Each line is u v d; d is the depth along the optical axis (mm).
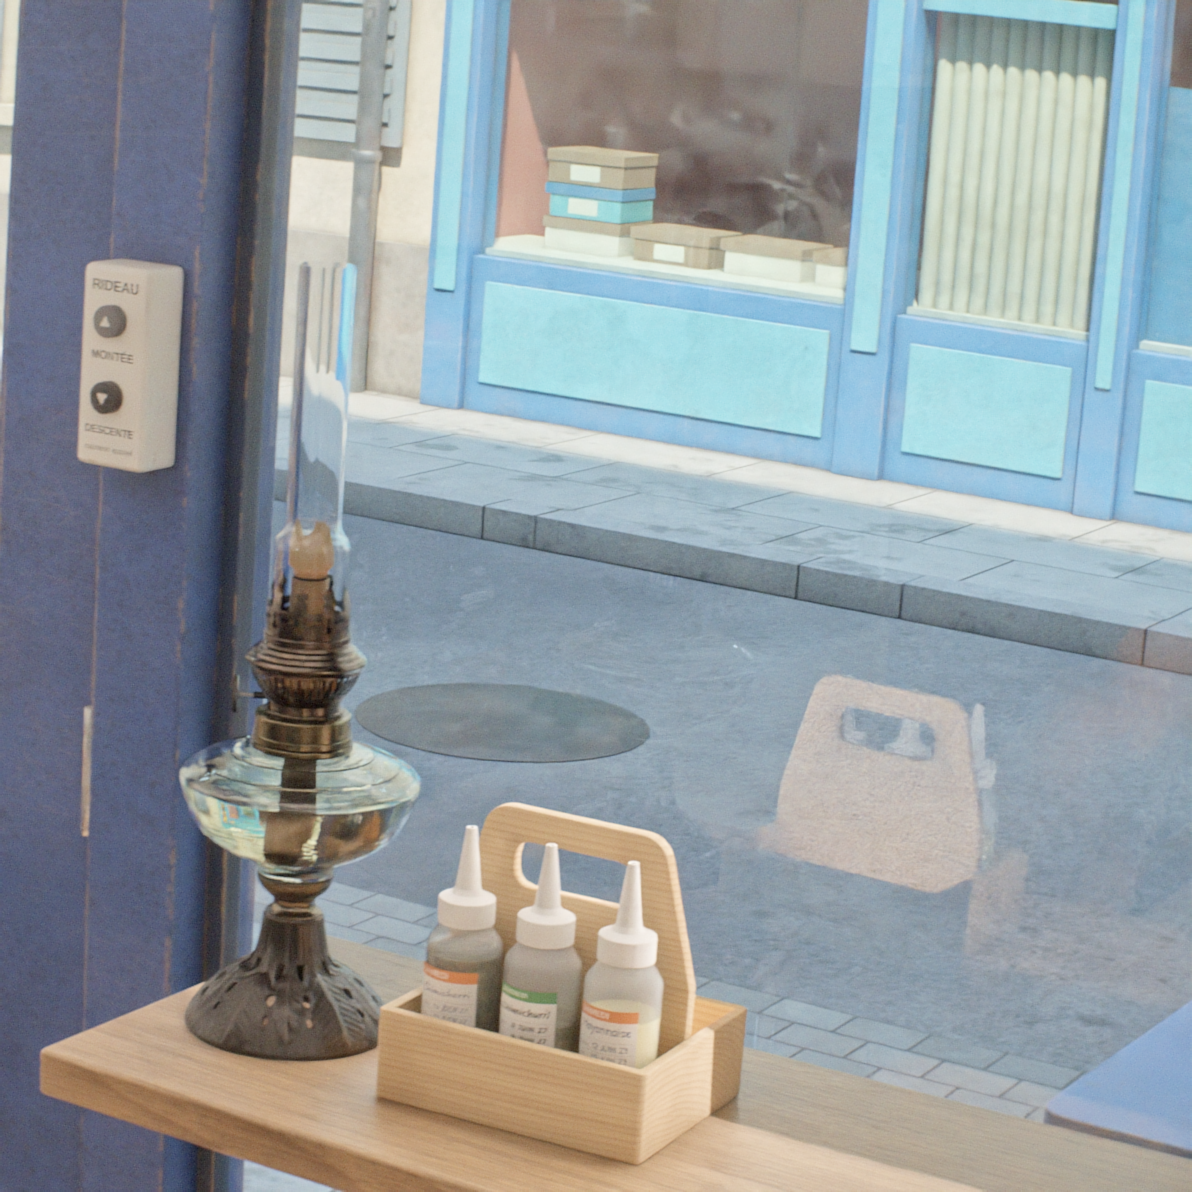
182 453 2462
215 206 2430
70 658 2580
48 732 2605
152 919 2553
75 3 2474
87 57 2476
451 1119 2088
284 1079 2135
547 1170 2014
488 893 2110
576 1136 2048
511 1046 2059
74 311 2521
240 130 2440
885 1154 2077
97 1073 2129
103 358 2430
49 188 2515
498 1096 2071
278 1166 2060
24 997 2668
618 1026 2039
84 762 2573
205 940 2591
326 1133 2047
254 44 2425
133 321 2409
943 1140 2107
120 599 2517
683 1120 2085
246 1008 2186
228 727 2542
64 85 2492
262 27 2419
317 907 2222
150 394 2421
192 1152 2627
